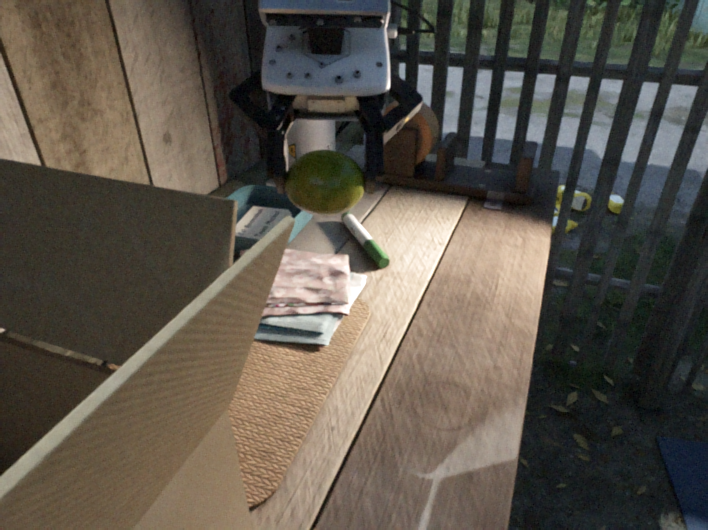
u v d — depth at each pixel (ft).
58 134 1.949
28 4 1.748
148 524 0.682
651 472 4.500
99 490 0.433
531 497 4.305
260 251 0.510
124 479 0.483
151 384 0.413
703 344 4.958
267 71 1.290
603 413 5.055
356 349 1.788
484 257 2.291
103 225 0.844
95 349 0.893
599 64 4.067
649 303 6.556
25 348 0.942
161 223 0.803
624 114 4.185
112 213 0.833
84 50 1.983
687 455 4.613
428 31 1.439
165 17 2.338
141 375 0.382
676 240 7.899
